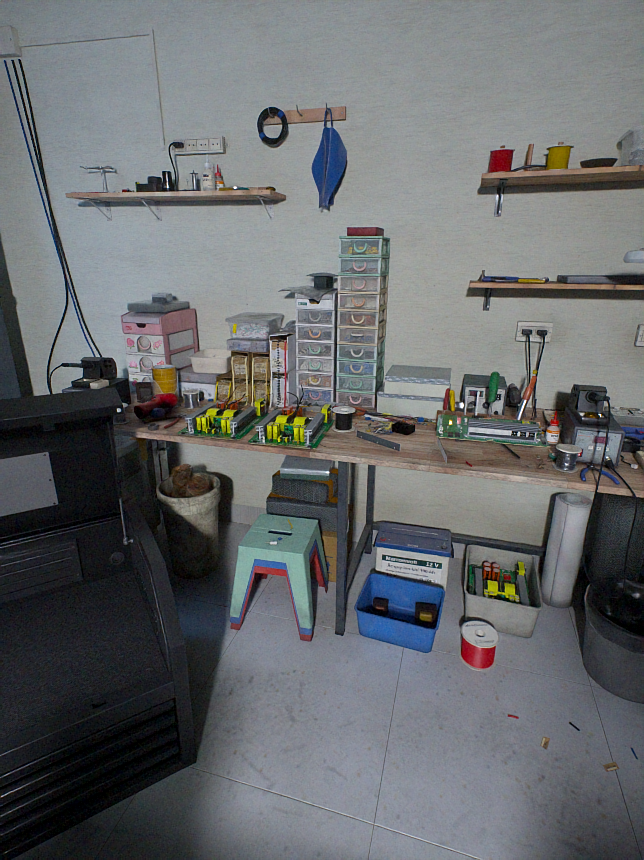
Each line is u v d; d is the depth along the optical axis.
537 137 1.668
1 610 1.462
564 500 1.845
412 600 1.905
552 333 1.844
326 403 1.922
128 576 1.613
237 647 1.730
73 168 2.160
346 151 1.826
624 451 1.502
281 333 1.857
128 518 1.545
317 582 2.075
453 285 1.884
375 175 1.838
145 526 1.444
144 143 2.039
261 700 1.527
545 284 1.603
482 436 1.397
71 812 1.204
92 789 1.200
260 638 1.770
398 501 2.243
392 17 1.675
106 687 1.211
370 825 1.204
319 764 1.341
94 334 2.406
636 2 1.504
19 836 1.159
